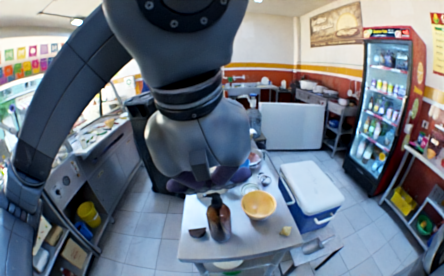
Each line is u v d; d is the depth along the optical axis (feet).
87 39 0.251
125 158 5.896
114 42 0.310
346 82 7.299
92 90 0.354
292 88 11.653
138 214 4.701
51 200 1.830
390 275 1.389
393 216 3.096
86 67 0.299
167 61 0.223
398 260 1.602
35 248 0.769
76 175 2.872
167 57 0.217
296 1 7.368
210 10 0.189
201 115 0.379
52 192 1.893
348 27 5.720
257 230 1.531
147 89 12.546
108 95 12.426
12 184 0.185
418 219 1.832
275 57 12.528
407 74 2.170
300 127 7.842
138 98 4.051
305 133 7.902
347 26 5.762
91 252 2.578
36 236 0.266
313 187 2.564
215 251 1.319
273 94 14.029
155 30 0.176
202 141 0.397
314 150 8.272
